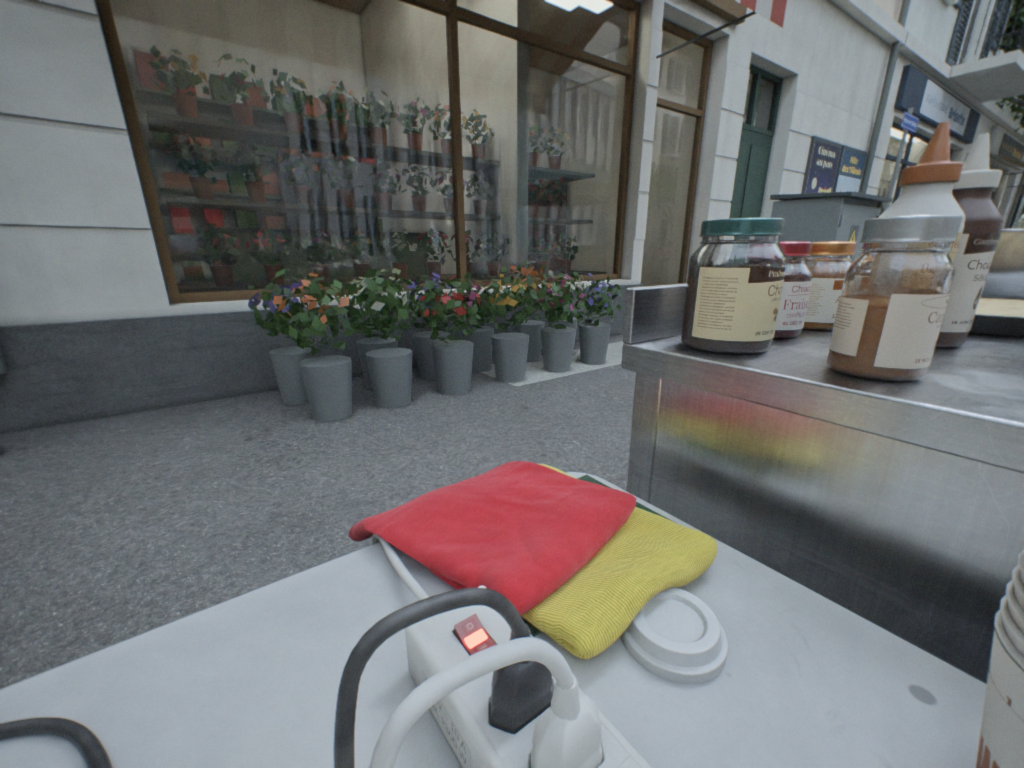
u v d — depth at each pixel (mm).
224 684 259
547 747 173
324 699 250
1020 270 747
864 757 223
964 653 319
